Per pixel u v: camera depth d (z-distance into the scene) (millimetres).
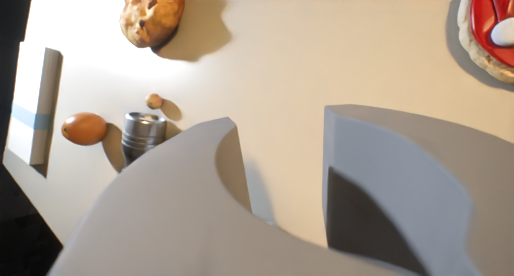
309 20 191
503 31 124
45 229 2004
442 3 149
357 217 71
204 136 65
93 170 341
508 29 123
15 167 482
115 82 318
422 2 154
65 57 387
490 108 138
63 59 390
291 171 196
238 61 223
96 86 341
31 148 398
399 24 160
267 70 208
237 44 224
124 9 254
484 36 131
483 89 139
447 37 148
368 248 68
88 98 351
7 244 1761
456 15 146
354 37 174
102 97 333
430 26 152
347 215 77
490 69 134
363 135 59
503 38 124
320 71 186
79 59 365
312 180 187
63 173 384
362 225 69
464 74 144
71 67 377
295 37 196
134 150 235
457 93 145
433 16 151
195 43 250
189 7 255
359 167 64
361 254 74
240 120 221
